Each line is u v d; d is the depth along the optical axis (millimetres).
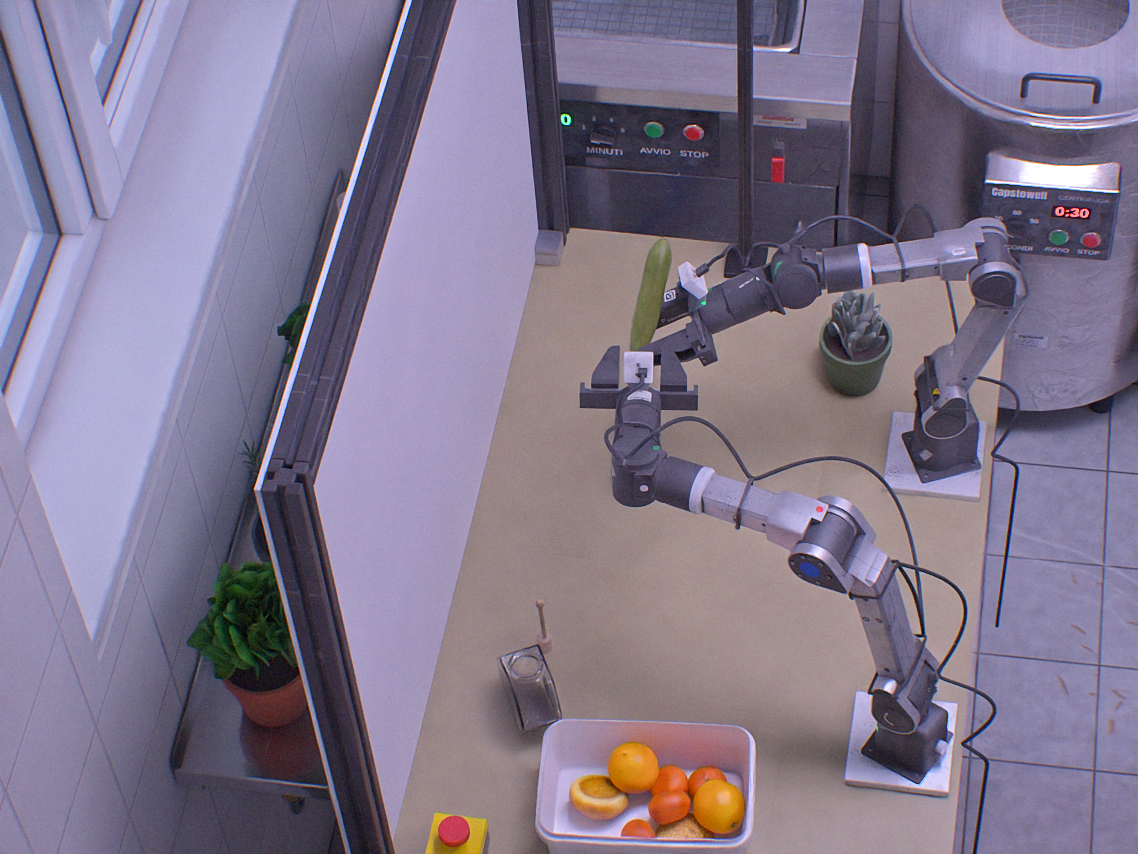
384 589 3162
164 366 3140
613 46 3980
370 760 2996
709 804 3294
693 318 3398
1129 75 4013
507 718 3476
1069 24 4459
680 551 3628
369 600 3087
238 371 3386
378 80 4034
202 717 3280
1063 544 4466
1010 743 4232
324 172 3746
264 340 3501
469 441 3599
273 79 3444
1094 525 4487
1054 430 4617
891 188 4427
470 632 3562
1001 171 4027
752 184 3807
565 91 3953
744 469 3169
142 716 3098
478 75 3395
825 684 3484
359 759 2943
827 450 3723
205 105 3409
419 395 3244
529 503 3691
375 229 2759
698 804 3305
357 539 2992
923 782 3370
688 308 3423
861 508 3657
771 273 3380
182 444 3164
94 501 3020
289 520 2603
